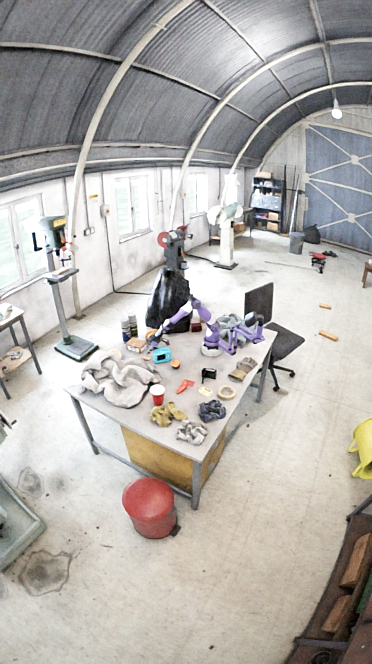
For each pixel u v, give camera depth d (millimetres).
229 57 2273
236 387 1710
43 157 2210
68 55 1245
